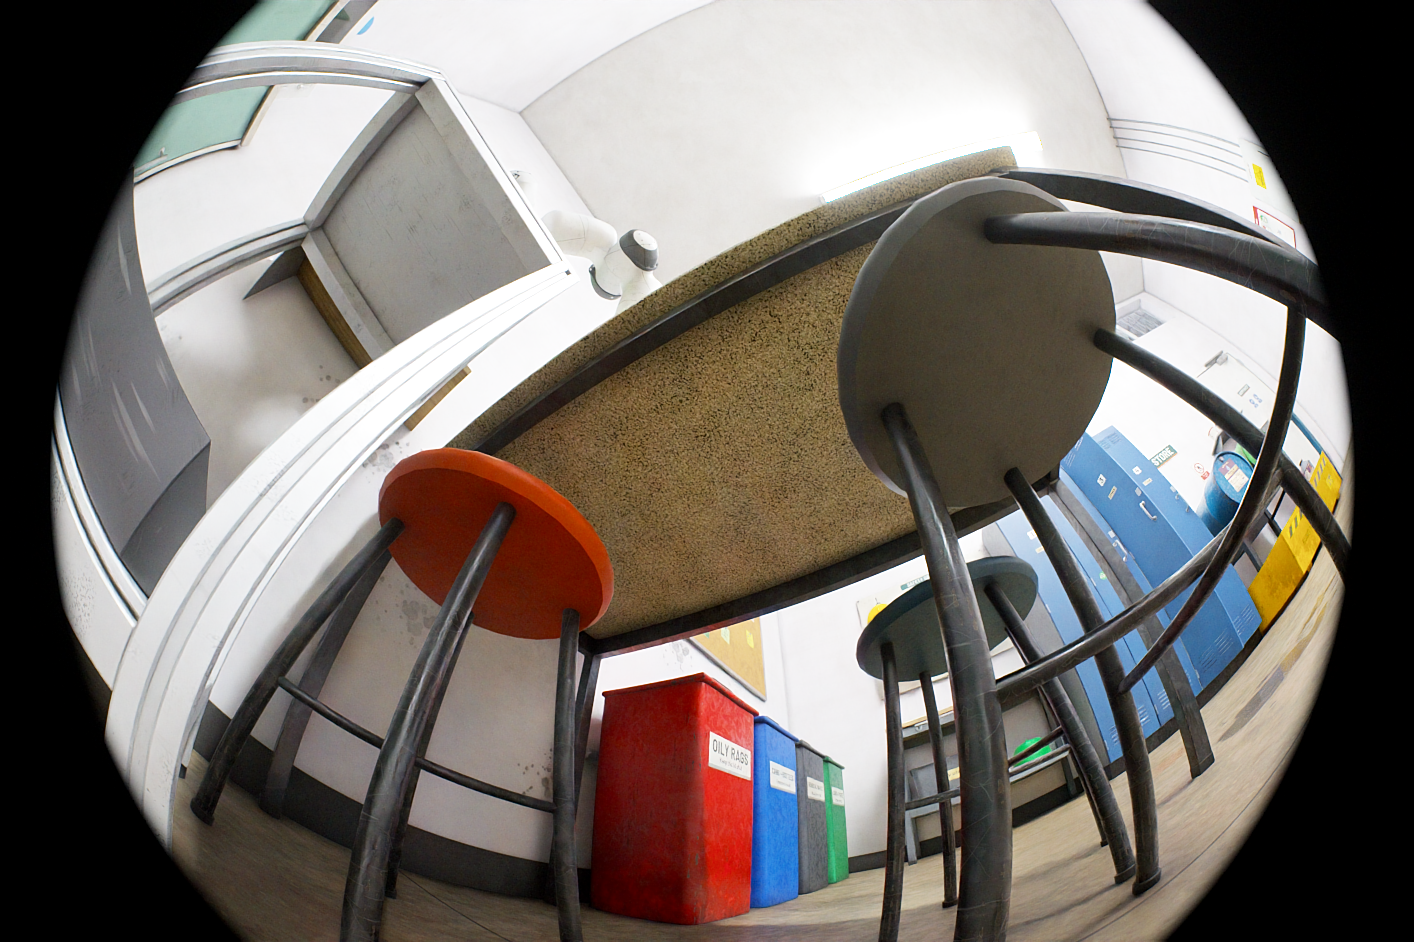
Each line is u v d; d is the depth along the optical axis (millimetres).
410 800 290
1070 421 291
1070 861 204
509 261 496
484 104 1683
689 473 697
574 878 238
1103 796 154
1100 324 228
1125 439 1594
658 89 2156
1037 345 251
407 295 510
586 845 704
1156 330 2162
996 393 282
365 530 626
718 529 775
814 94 2130
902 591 2436
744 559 826
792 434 646
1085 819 389
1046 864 257
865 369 279
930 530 199
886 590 2513
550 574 426
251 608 232
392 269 479
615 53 1916
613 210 2801
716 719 863
